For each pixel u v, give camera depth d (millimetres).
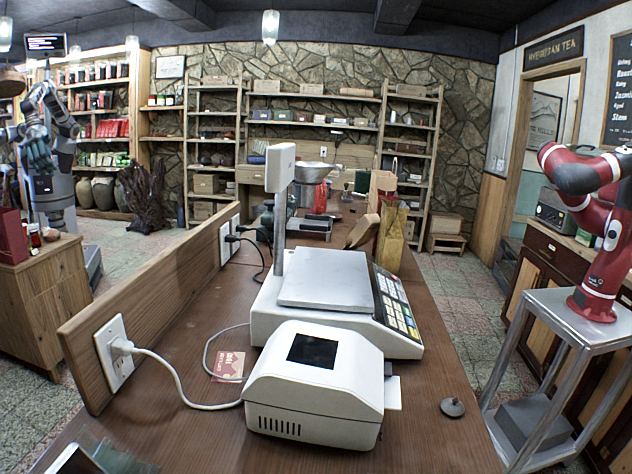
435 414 476
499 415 1234
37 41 1547
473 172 3764
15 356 1452
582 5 1687
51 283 1360
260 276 929
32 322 1223
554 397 868
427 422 460
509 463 1028
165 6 2514
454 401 472
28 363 1435
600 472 908
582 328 846
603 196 929
